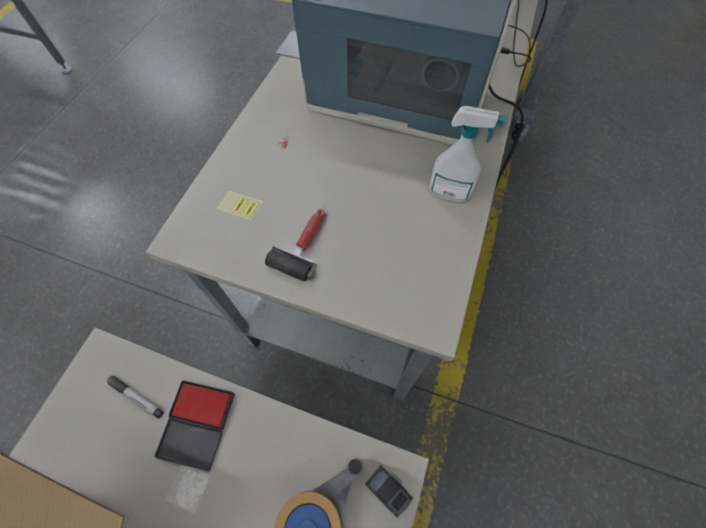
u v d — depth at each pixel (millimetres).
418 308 877
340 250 951
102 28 2875
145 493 716
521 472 1462
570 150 2206
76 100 2503
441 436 1529
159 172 2197
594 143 2228
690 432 1509
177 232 986
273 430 764
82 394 803
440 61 971
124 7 3000
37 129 2387
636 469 1455
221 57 2669
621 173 2122
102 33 2845
